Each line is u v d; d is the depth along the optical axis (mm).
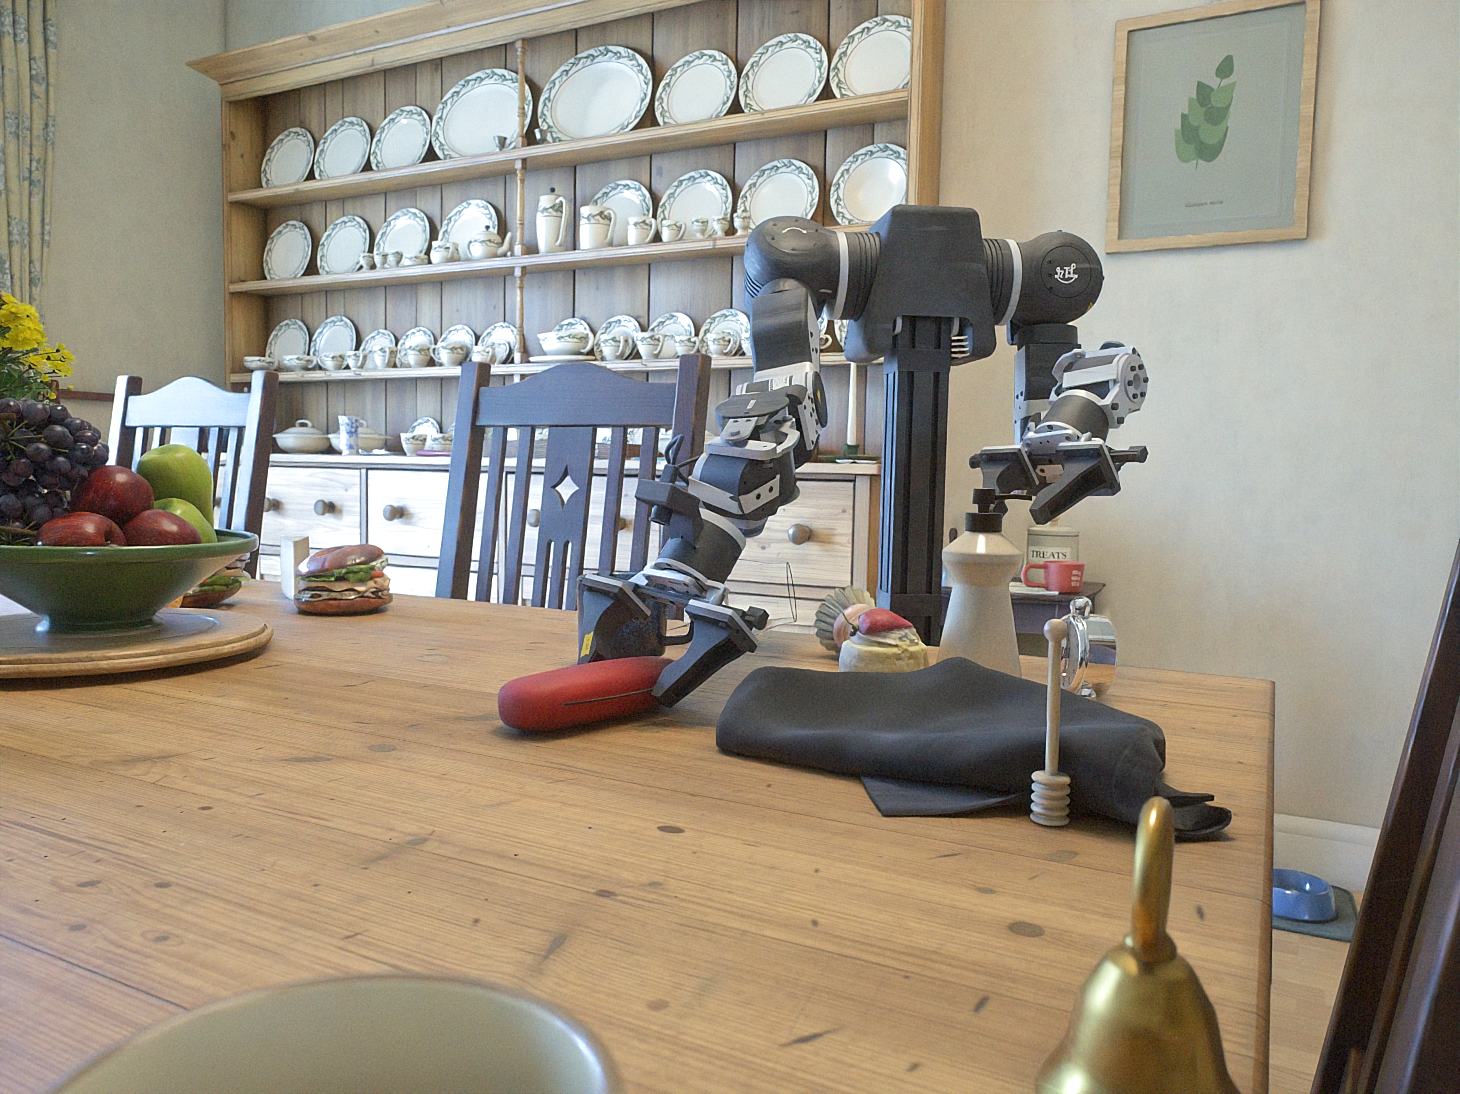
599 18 3025
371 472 3186
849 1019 359
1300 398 2440
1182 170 2520
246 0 4001
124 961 389
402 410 3692
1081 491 918
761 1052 337
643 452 1421
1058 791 558
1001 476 968
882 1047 342
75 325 3622
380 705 806
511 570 1506
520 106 3194
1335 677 2438
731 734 684
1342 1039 651
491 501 1534
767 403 914
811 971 393
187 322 3990
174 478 1027
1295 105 2403
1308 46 2374
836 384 2930
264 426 1800
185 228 3963
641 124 3176
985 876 489
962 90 2763
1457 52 2267
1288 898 2258
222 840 515
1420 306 2323
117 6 3692
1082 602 875
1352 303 2382
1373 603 2395
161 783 603
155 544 931
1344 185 2377
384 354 3507
